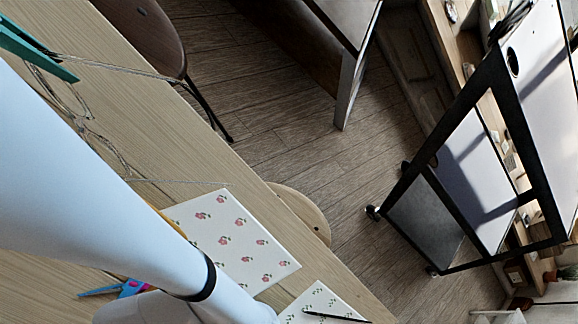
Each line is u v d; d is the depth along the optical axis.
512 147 1.529
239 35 0.890
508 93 0.506
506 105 0.527
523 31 0.516
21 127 0.078
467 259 1.911
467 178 0.938
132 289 0.335
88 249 0.102
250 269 0.434
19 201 0.081
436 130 0.652
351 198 1.223
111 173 0.108
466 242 1.889
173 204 0.365
